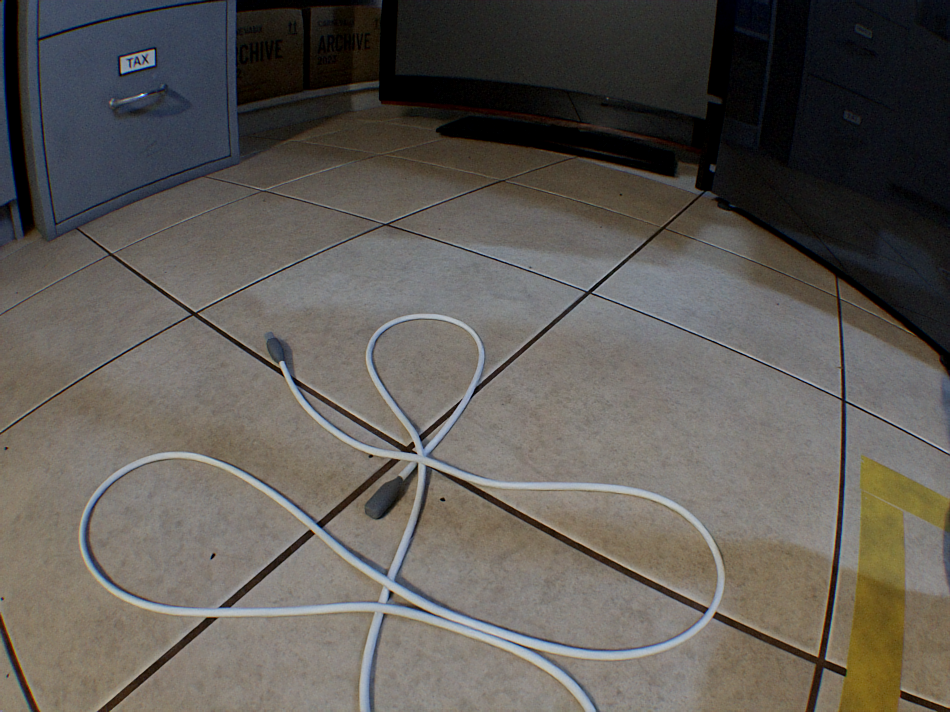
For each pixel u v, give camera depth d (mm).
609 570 290
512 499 331
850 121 598
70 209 696
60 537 256
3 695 158
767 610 263
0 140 576
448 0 1139
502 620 262
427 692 226
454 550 297
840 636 243
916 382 485
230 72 882
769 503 333
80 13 545
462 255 628
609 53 1091
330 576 274
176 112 817
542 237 695
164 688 201
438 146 1125
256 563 274
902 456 376
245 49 1144
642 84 1102
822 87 628
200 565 266
